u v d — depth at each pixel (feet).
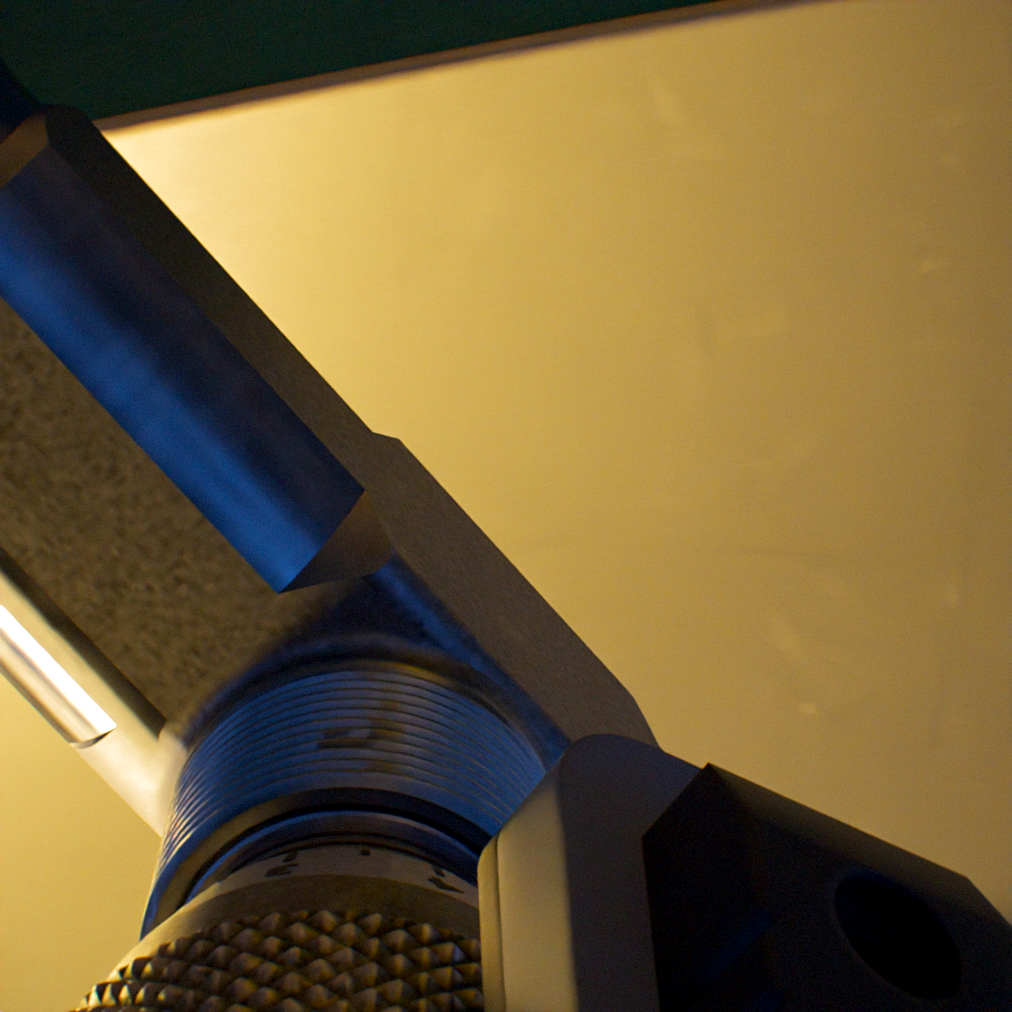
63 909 1.350
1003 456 1.086
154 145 1.003
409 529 0.561
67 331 0.520
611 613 1.167
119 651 0.539
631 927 0.348
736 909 0.332
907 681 1.185
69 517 0.530
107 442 0.525
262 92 0.990
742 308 1.041
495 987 0.354
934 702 1.194
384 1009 0.370
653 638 1.176
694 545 1.134
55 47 1.081
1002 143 0.975
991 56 0.948
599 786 0.368
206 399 0.533
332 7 1.042
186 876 0.484
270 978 0.379
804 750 1.222
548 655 0.588
